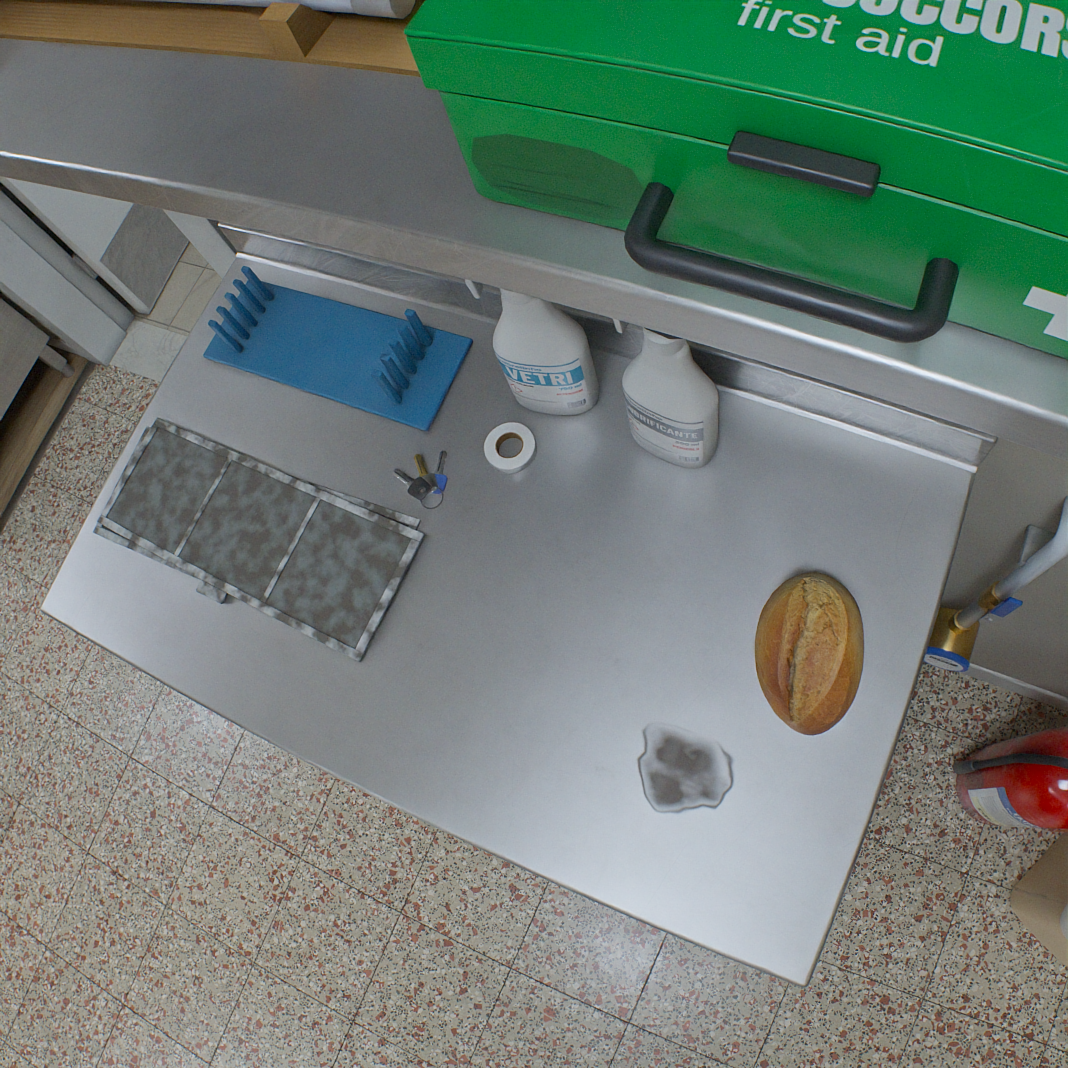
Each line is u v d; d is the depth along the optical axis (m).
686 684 0.792
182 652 0.891
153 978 1.635
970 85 0.230
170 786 1.777
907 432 0.814
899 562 0.795
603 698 0.801
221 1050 1.563
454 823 0.784
